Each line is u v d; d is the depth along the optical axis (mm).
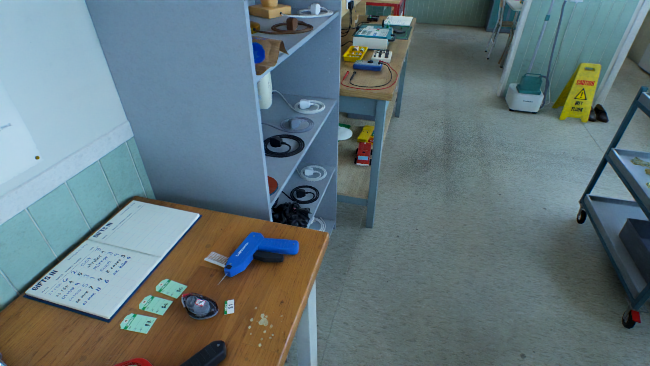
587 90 3395
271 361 640
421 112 3649
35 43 719
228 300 742
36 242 782
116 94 932
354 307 1772
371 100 1778
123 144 976
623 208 2152
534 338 1646
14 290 752
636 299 1615
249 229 919
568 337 1651
